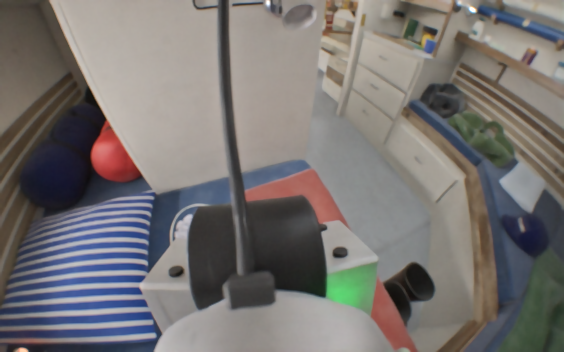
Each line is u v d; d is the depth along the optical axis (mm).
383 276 946
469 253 658
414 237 1088
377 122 1500
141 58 338
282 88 522
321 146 1631
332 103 2125
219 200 624
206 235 62
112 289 339
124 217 465
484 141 754
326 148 1616
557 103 525
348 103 1792
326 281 59
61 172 481
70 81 817
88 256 363
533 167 719
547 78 471
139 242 447
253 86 490
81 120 643
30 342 233
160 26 308
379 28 1315
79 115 644
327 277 59
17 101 458
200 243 60
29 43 487
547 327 240
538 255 415
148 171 560
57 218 446
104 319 298
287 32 408
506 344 277
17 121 458
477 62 901
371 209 1234
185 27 329
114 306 317
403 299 582
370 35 1250
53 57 657
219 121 532
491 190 658
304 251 59
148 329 320
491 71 833
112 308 313
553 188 617
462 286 607
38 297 274
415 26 1189
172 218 575
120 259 388
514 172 718
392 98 1274
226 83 56
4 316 226
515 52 651
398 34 1394
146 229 485
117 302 325
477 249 589
